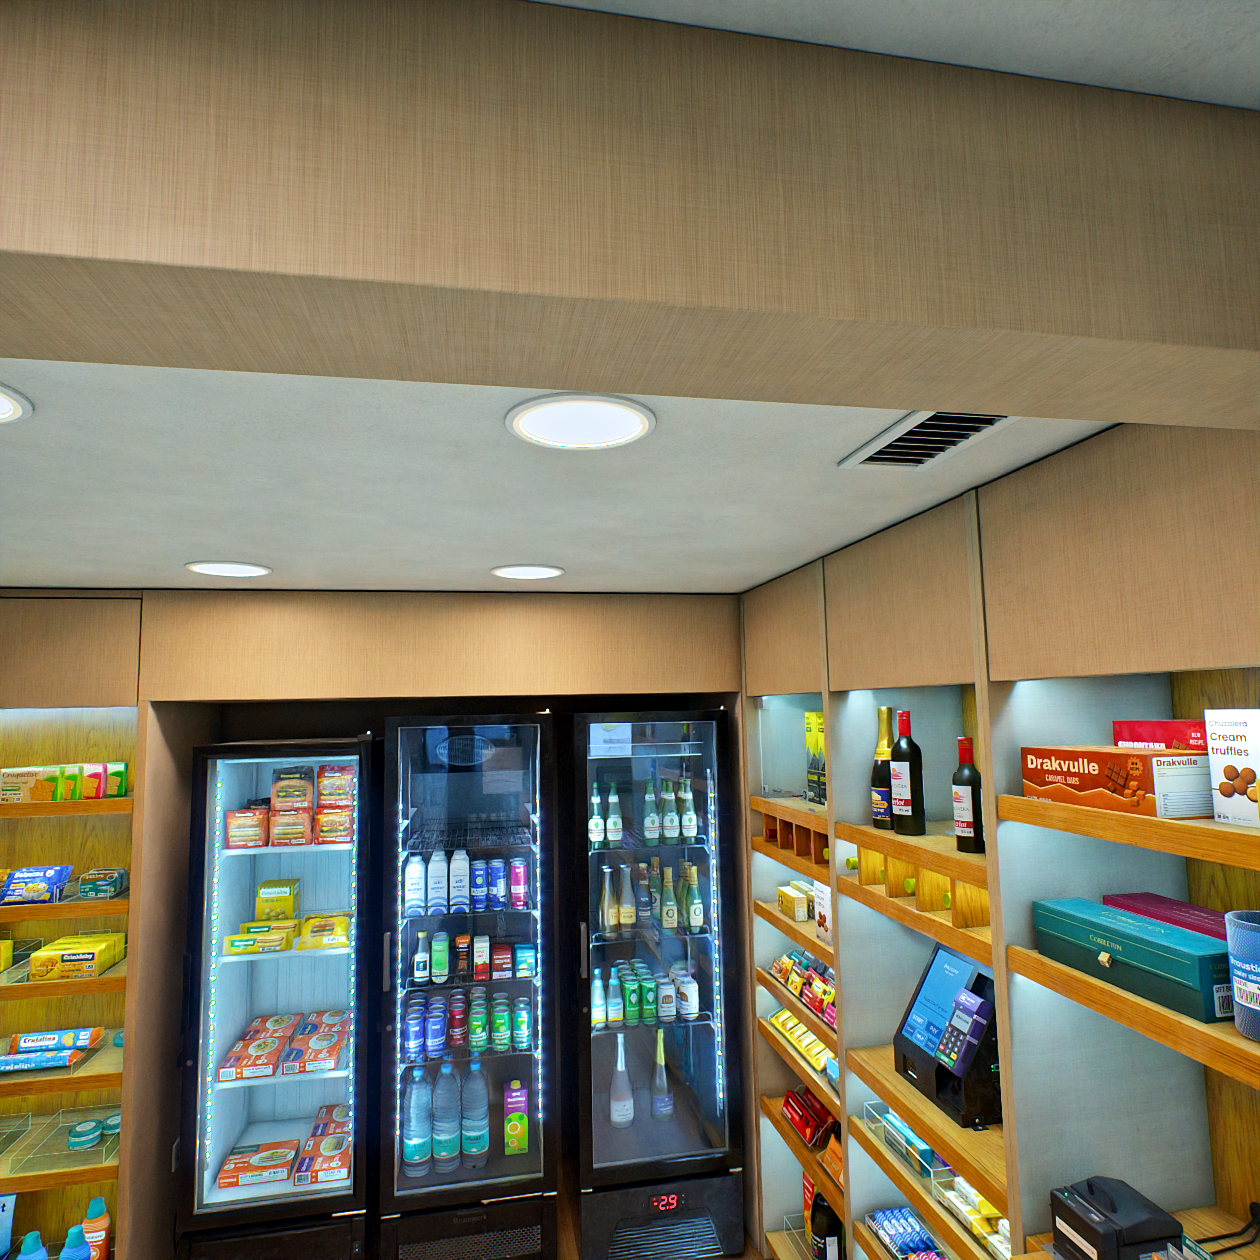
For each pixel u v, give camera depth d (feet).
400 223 1.397
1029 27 1.572
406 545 6.283
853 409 3.582
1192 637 3.405
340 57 1.406
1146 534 3.639
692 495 4.975
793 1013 7.708
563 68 1.486
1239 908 4.550
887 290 1.570
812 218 1.554
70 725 8.980
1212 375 1.850
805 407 3.547
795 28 1.563
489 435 3.825
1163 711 4.971
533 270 1.435
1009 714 4.764
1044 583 4.293
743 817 9.051
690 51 1.540
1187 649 3.429
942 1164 5.877
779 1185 8.562
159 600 8.075
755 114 1.554
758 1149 8.634
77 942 8.017
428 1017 8.617
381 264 1.383
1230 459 3.233
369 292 1.414
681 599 9.128
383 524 5.574
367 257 1.380
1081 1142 4.575
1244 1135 4.522
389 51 1.425
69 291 1.391
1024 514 4.449
